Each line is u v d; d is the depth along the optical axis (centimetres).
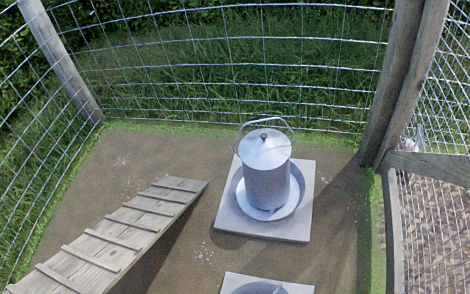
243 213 102.1
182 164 135.5
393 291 64.5
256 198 101.1
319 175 118.3
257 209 108.5
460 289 70.8
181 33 203.8
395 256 70.6
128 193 128.7
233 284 90.1
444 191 99.1
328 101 139.5
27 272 104.3
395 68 74.4
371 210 102.3
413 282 78.9
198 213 115.8
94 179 138.5
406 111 77.2
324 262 92.7
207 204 118.1
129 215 91.7
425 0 53.4
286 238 98.6
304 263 94.0
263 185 92.5
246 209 109.3
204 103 152.4
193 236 108.9
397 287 64.3
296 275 91.6
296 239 97.6
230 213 109.6
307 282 89.1
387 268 74.1
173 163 136.9
